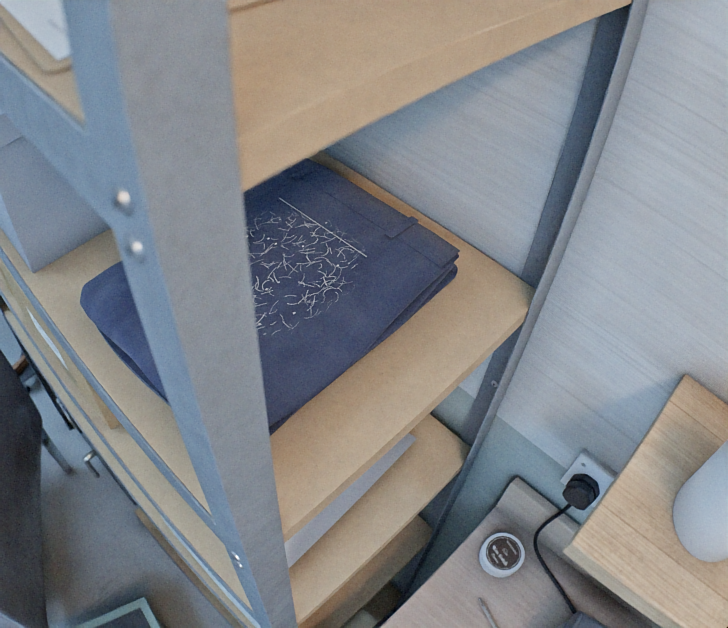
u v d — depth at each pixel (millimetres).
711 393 543
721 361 524
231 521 375
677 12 389
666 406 533
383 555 1150
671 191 482
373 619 1547
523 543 896
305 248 627
